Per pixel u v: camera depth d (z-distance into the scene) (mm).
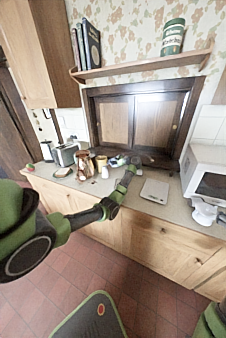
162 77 733
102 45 782
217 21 544
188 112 754
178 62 611
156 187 754
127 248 956
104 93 923
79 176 792
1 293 939
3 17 678
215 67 619
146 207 630
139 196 707
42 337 755
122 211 709
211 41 492
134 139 1141
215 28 557
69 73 887
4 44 767
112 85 867
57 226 301
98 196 715
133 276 1014
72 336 621
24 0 585
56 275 1032
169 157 989
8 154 2009
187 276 773
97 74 803
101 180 867
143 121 1020
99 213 470
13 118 1662
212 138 777
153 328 776
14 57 793
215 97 641
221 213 429
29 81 838
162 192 710
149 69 719
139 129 1072
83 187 797
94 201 793
